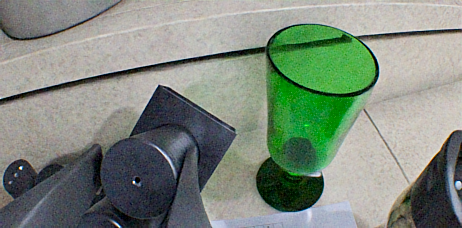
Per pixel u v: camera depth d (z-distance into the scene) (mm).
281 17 229
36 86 208
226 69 265
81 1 198
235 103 297
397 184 280
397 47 303
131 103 262
